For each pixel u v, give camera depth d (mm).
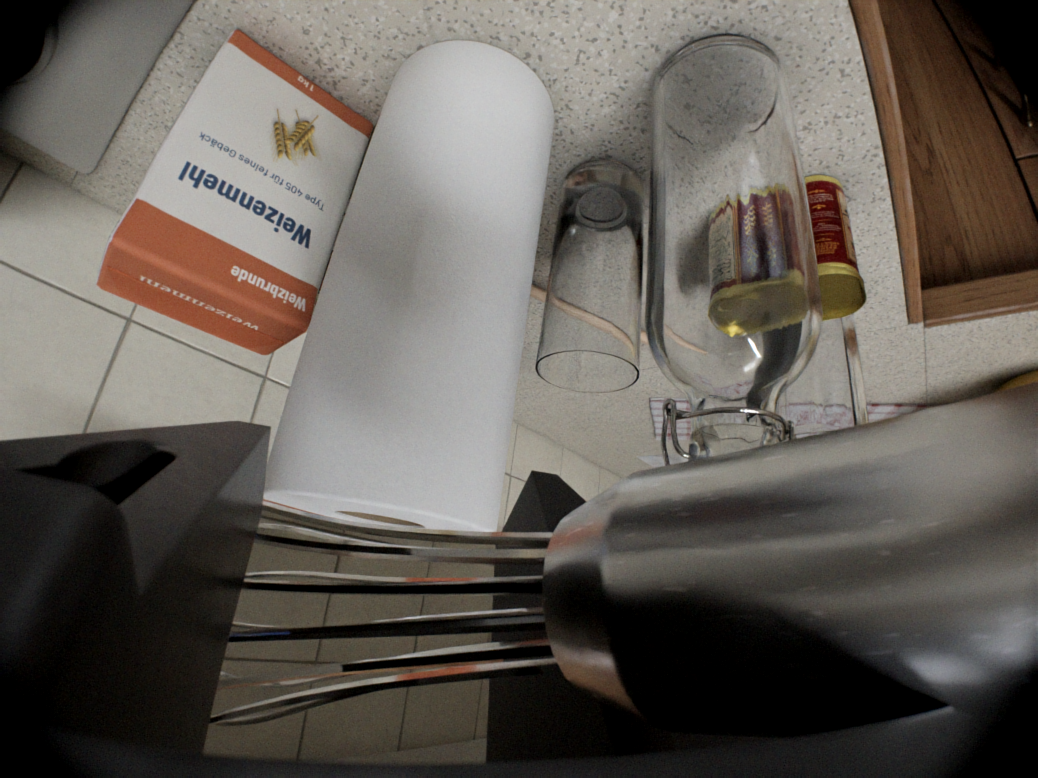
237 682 63
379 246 229
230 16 274
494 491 226
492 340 232
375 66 302
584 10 255
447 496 200
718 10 243
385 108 283
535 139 284
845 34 240
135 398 478
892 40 616
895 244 377
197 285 251
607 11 254
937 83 558
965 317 445
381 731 640
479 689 785
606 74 289
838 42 245
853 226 369
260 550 557
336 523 67
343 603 628
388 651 668
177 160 247
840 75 262
